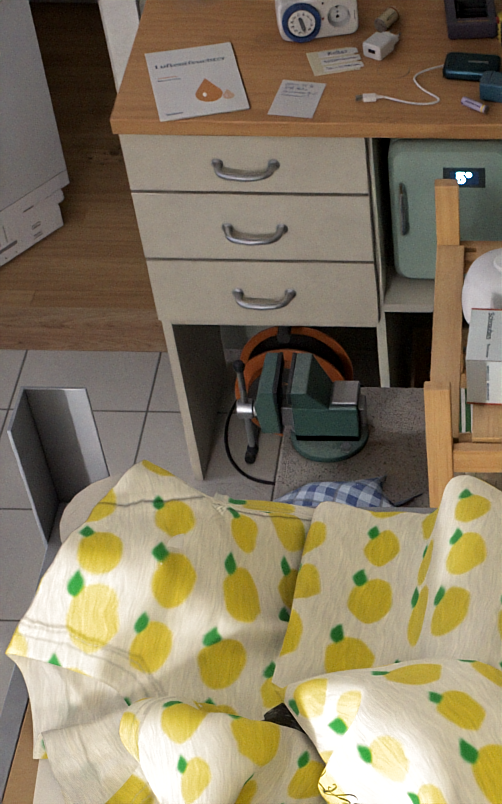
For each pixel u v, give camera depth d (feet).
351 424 6.860
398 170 9.199
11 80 11.657
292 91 8.843
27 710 2.610
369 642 2.664
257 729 2.418
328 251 9.390
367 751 2.295
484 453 5.681
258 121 8.670
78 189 13.063
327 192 9.077
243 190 9.080
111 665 2.540
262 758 2.399
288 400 6.706
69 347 11.818
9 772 2.537
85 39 14.480
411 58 9.057
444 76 8.906
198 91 8.825
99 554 2.517
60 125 13.633
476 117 8.690
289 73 8.962
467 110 8.732
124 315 12.047
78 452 2.816
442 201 6.237
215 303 9.705
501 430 5.716
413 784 2.258
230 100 8.771
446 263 6.315
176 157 8.925
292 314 9.755
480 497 2.688
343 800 2.341
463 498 2.681
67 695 2.584
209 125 8.691
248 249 9.392
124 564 2.513
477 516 2.636
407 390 7.218
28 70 11.746
